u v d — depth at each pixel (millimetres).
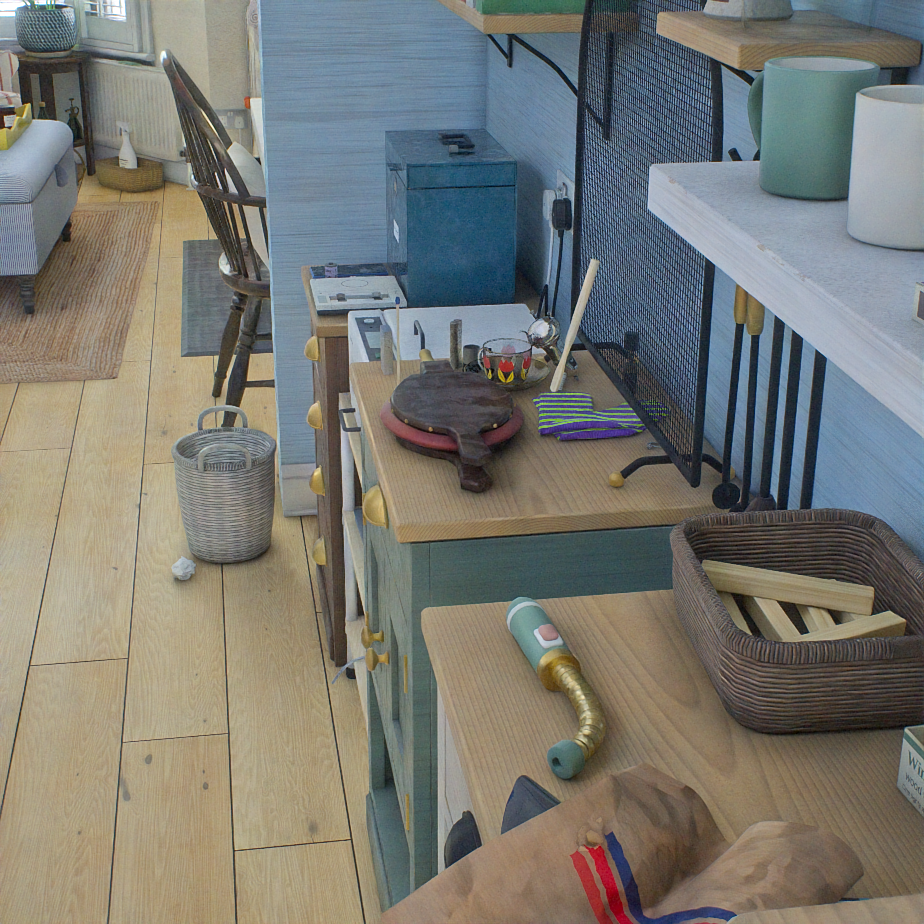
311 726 2790
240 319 4297
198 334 4920
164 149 6931
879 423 1436
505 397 1951
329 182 3378
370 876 2391
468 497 1772
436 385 1992
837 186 1138
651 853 1003
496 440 1870
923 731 1118
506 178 2739
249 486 3331
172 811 2547
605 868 982
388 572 1980
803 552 1393
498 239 2780
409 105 3343
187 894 2349
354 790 2605
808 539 1389
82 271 5625
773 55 1283
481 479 1788
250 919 2296
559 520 1733
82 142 7134
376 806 2414
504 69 3140
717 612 1207
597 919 980
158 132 6933
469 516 1723
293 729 2781
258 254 4158
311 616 3180
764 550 1388
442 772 1430
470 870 994
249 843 2468
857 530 1381
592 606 1396
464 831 1241
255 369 4632
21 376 4550
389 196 2990
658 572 1780
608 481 1817
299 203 3385
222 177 3769
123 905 2324
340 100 3315
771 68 1130
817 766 1159
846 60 1169
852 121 1121
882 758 1169
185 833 2491
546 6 2125
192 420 4230
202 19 6648
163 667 2984
